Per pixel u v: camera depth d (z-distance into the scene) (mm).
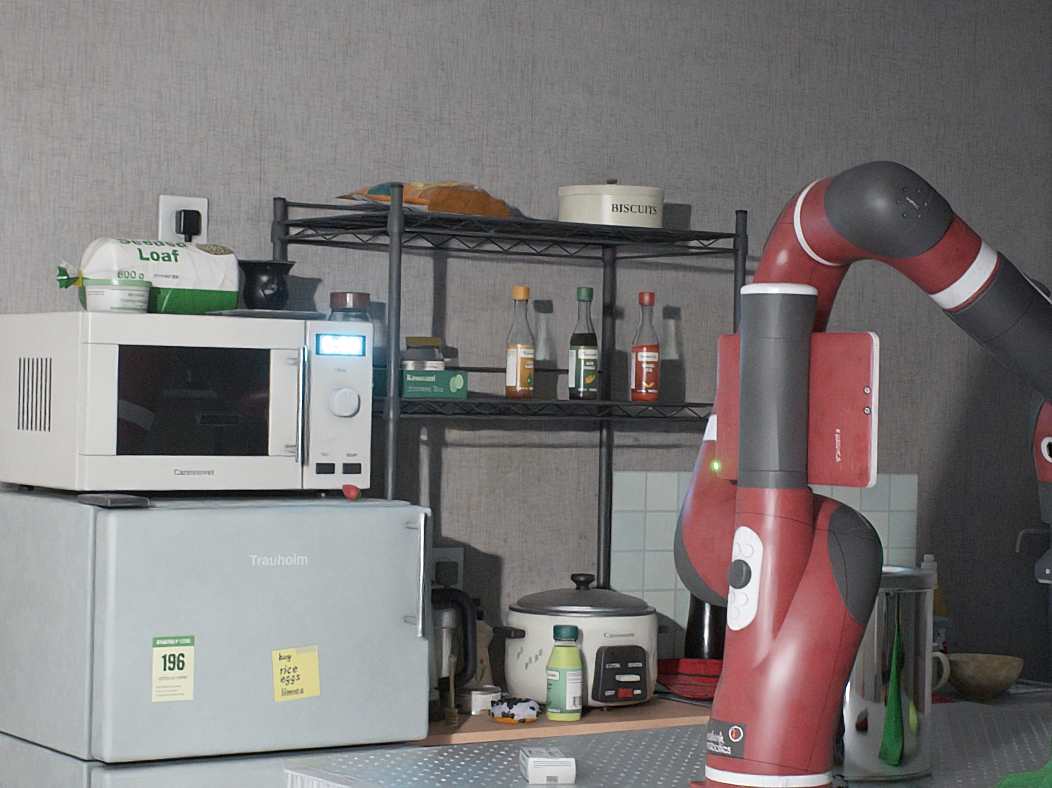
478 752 3277
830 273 2854
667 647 4422
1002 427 4888
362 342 3543
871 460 2510
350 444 3534
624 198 4008
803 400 2572
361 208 4016
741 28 4501
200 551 3237
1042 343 2752
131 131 3820
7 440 3539
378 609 3391
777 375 2563
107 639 3169
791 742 2535
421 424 4124
